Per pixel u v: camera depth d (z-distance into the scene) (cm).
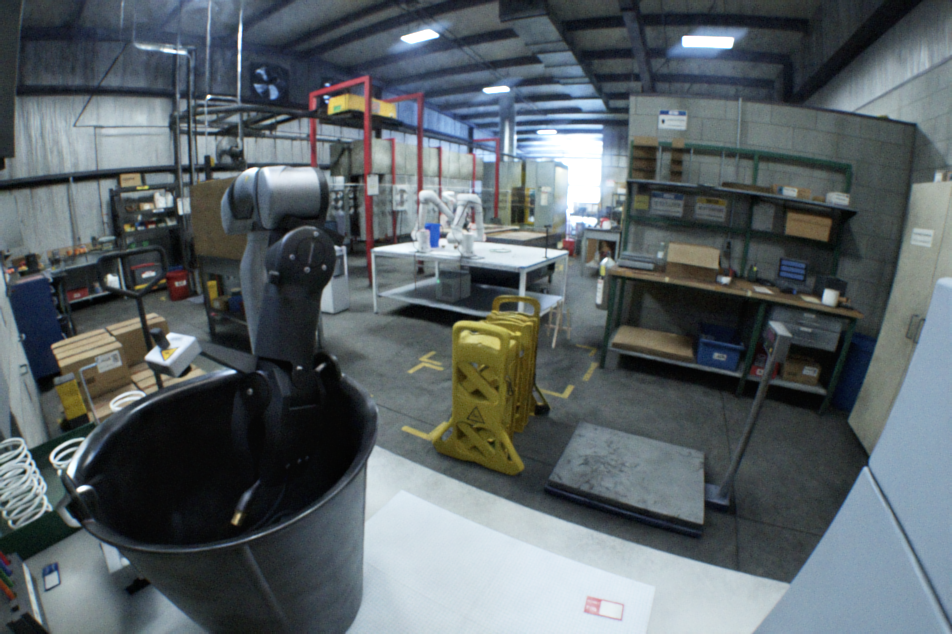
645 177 296.6
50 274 296.6
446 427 202.9
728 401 256.2
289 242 36.6
